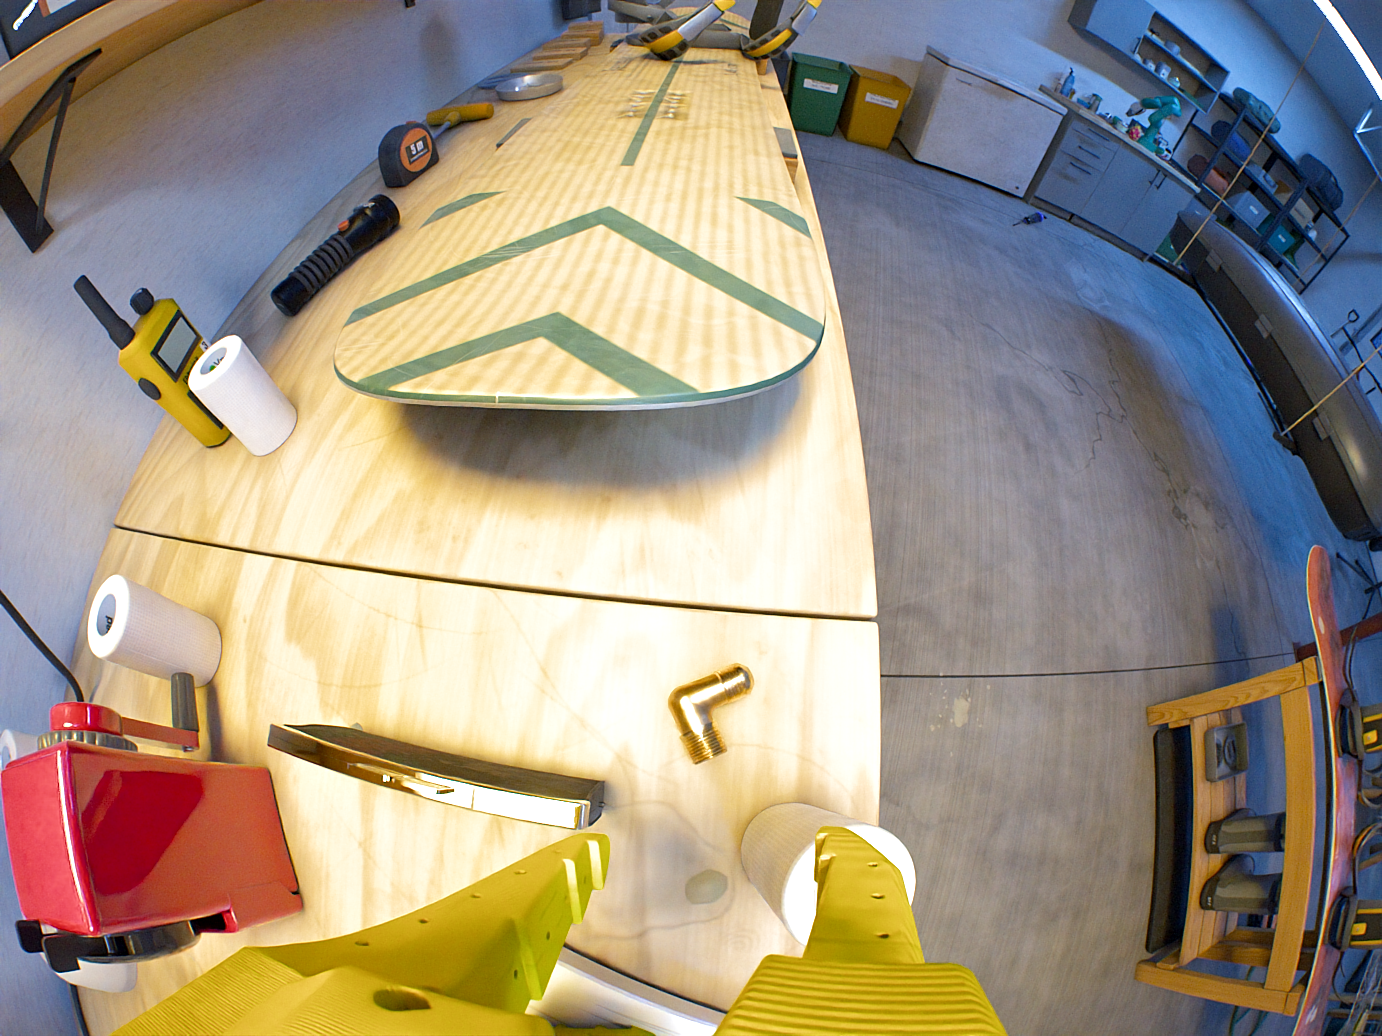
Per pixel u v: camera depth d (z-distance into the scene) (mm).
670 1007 139
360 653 209
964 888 890
